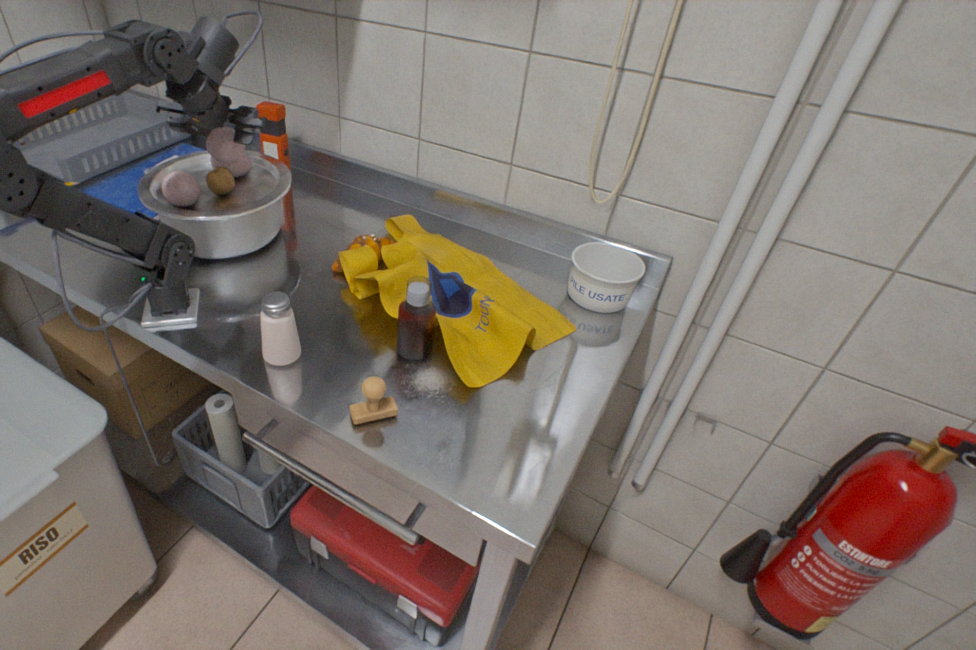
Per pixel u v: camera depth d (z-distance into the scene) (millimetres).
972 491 928
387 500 816
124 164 1351
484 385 828
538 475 712
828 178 812
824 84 759
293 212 1197
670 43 830
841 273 866
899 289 835
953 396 871
